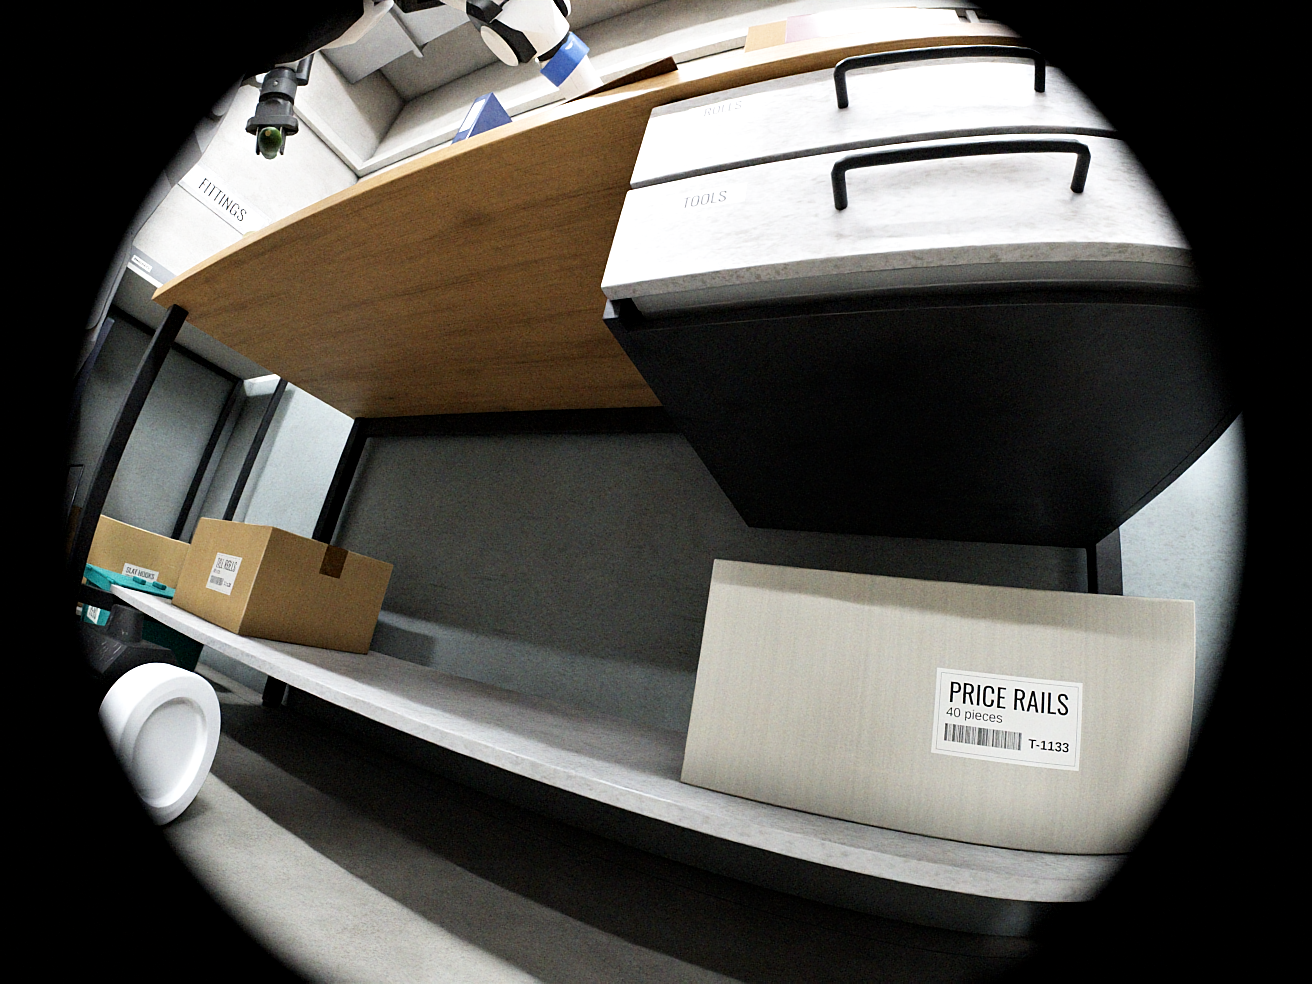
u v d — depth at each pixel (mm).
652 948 551
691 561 1038
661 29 1857
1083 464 499
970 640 431
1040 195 302
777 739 458
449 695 747
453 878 628
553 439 1288
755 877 801
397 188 652
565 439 1273
